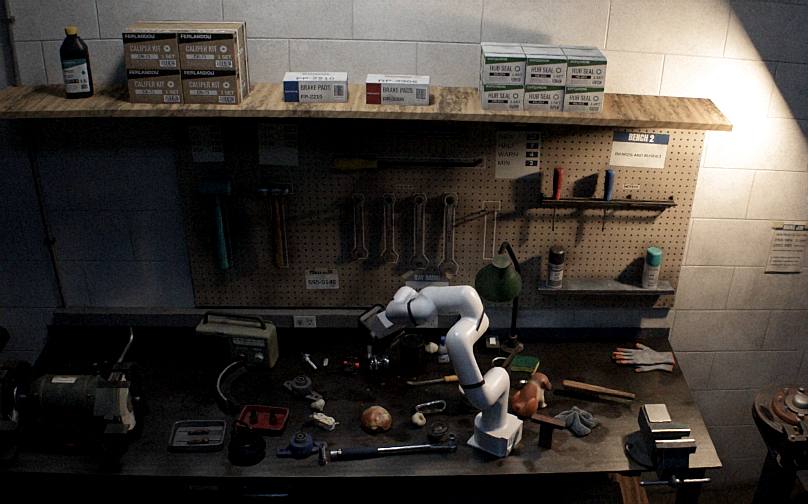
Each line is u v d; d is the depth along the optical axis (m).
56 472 2.391
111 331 2.995
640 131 2.865
